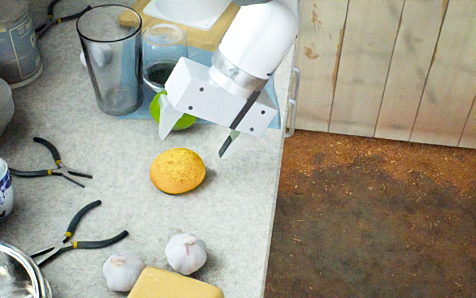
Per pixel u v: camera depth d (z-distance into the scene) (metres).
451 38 1.914
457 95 2.055
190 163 0.909
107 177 0.932
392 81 2.051
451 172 2.138
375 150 2.198
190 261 0.800
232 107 0.857
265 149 0.980
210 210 0.896
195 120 0.991
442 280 1.847
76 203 0.898
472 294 1.818
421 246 1.927
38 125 1.002
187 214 0.890
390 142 2.227
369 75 2.046
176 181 0.897
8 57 1.019
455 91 2.046
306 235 1.943
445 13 1.862
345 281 1.836
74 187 0.918
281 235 1.940
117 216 0.884
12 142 0.975
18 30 1.002
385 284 1.833
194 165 0.911
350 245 1.922
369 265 1.875
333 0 1.878
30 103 1.036
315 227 1.965
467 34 1.898
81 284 0.809
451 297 1.809
